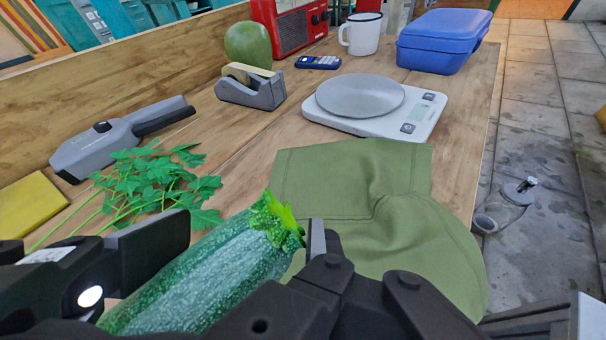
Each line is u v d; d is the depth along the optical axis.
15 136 0.302
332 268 0.054
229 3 4.378
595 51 2.166
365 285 0.055
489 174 1.244
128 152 0.310
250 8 0.539
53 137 0.334
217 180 0.275
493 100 1.755
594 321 0.267
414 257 0.183
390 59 0.490
